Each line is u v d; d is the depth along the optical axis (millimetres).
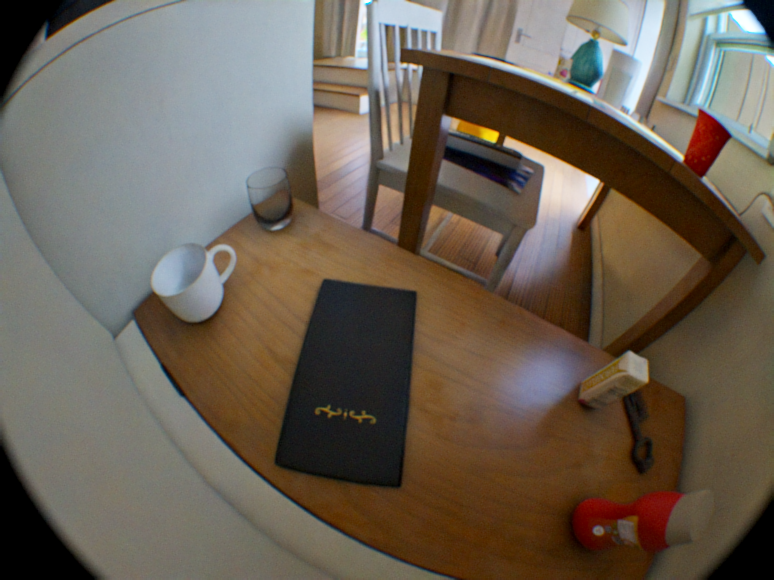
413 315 351
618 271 888
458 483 226
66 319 130
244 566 85
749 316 187
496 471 235
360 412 262
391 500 210
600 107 294
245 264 384
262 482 201
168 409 222
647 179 299
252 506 179
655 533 66
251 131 397
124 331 267
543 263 1147
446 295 390
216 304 308
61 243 150
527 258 1153
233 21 227
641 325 466
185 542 67
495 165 719
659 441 236
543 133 361
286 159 512
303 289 368
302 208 484
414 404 284
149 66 167
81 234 182
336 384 279
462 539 181
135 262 292
